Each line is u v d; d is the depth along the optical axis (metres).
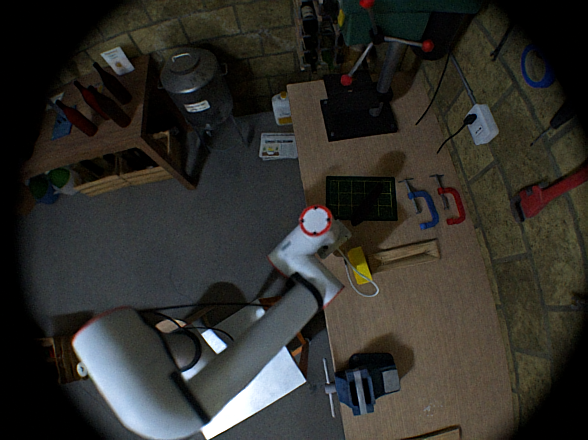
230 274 1.795
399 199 0.978
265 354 0.455
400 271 0.911
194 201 1.937
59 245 1.876
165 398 0.343
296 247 0.601
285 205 1.912
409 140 1.040
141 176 1.855
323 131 1.058
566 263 0.564
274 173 1.978
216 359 0.429
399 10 0.558
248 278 1.786
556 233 0.589
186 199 1.942
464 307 0.874
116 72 1.346
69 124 1.272
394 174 1.003
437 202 0.971
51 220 1.933
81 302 1.761
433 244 0.912
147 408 0.325
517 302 0.761
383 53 1.465
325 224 0.590
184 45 1.403
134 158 1.984
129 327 0.383
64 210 1.951
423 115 0.980
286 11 1.320
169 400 0.345
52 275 1.815
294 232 0.619
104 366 0.334
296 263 0.596
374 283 0.826
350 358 0.831
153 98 1.742
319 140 1.048
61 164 1.331
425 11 0.568
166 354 0.413
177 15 1.214
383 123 1.037
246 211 1.907
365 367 0.733
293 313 0.514
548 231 0.615
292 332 0.504
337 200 0.979
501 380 0.805
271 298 1.260
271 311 0.513
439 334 0.854
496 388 0.799
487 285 0.889
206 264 1.816
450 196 0.976
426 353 0.840
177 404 0.348
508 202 0.752
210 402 0.377
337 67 1.777
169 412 0.337
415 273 0.908
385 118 1.043
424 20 0.602
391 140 1.041
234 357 0.429
